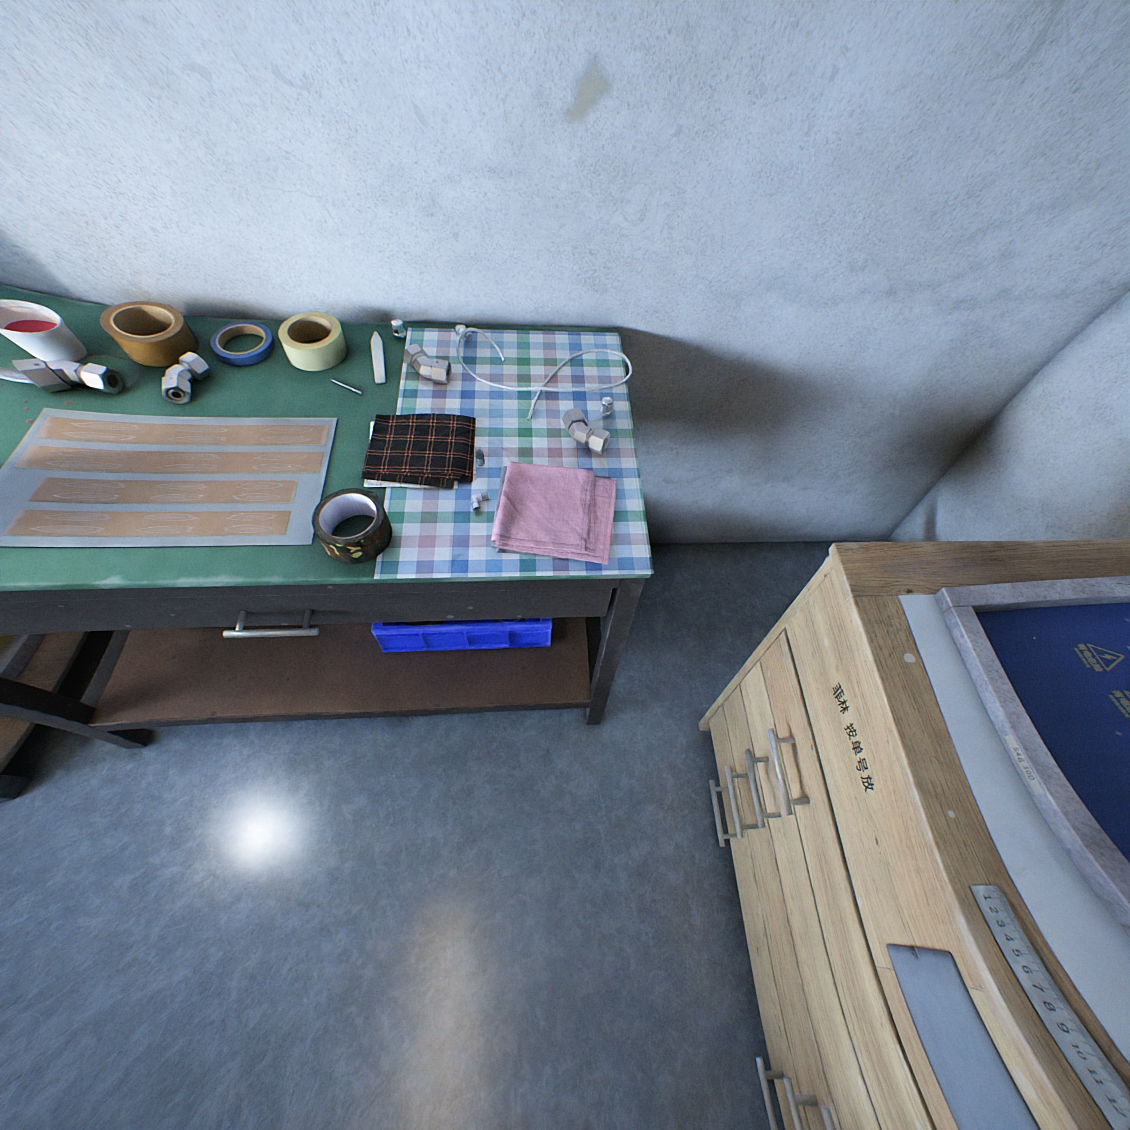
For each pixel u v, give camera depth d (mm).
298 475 949
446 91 865
